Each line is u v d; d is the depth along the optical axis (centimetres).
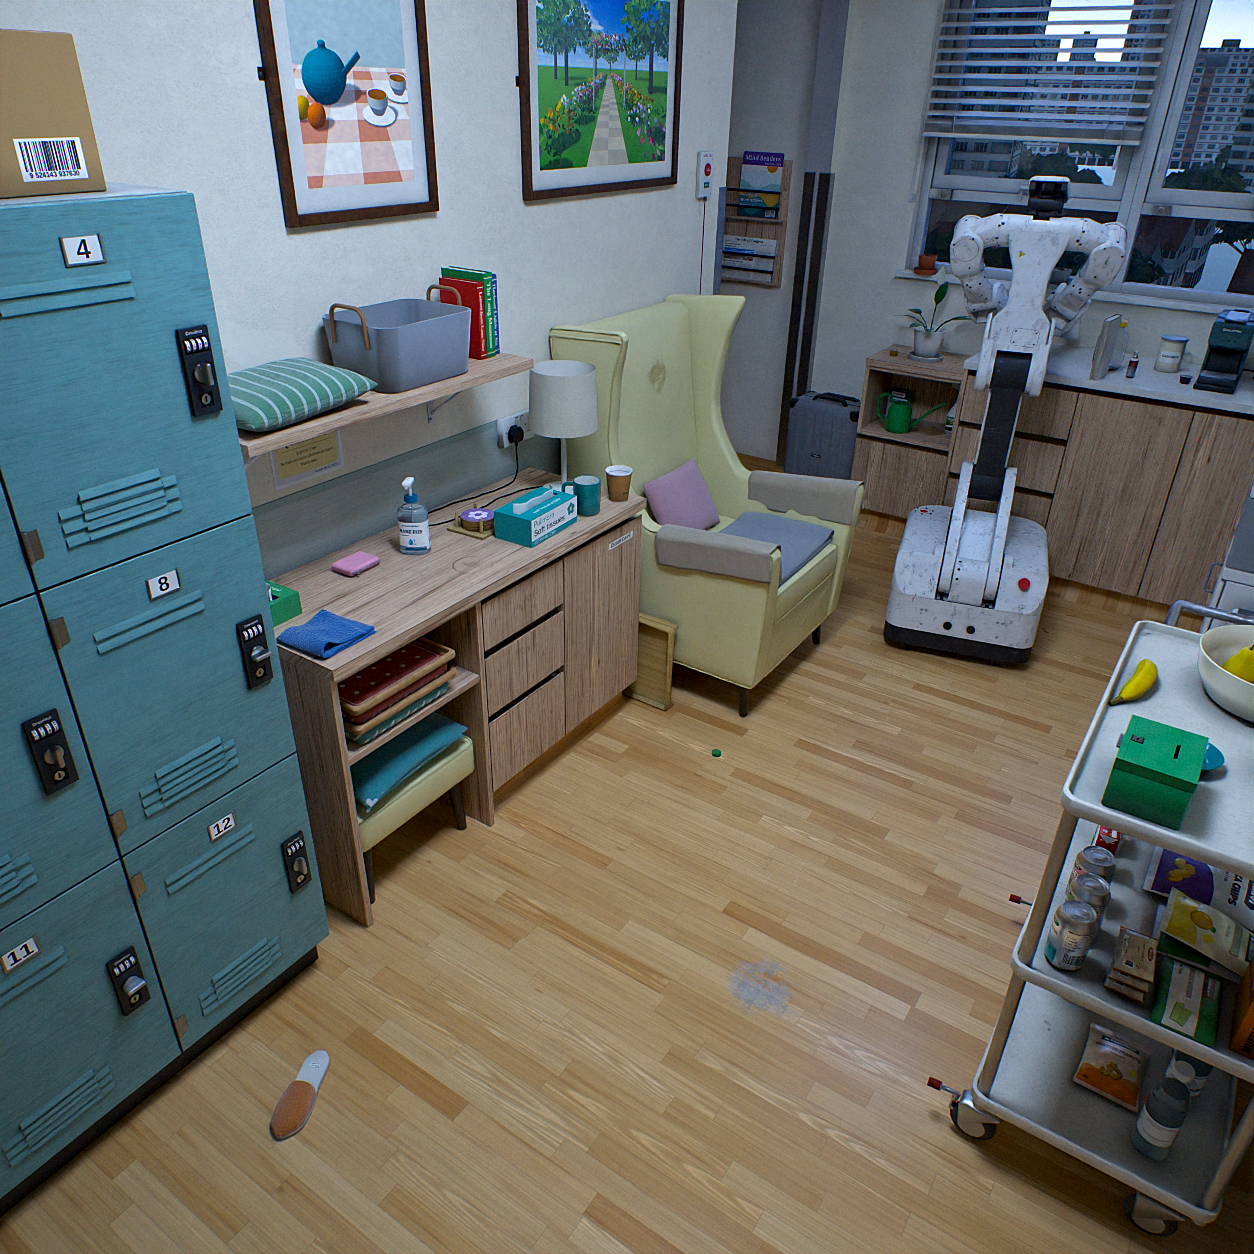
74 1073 172.0
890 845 264.7
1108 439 361.1
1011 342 327.4
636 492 322.3
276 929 204.7
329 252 220.3
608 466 301.2
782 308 469.3
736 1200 179.1
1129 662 185.3
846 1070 203.4
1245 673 171.9
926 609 344.5
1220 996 157.6
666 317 321.8
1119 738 149.4
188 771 173.5
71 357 136.1
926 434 431.9
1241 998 155.3
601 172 291.9
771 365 484.6
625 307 324.5
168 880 176.8
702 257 356.4
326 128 209.4
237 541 168.2
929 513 376.4
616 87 286.2
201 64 184.1
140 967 176.6
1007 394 334.7
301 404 194.5
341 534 247.9
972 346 426.7
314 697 206.0
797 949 231.9
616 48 281.2
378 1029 209.9
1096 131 365.4
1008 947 233.8
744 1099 197.1
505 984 221.1
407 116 226.3
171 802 172.0
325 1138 188.0
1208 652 179.8
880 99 407.9
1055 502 381.0
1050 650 360.1
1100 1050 187.7
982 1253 171.8
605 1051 206.3
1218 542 354.0
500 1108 194.3
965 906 245.3
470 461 281.4
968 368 378.2
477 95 243.6
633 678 314.0
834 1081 201.1
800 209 445.3
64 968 164.0
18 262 127.0
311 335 222.8
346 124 213.3
